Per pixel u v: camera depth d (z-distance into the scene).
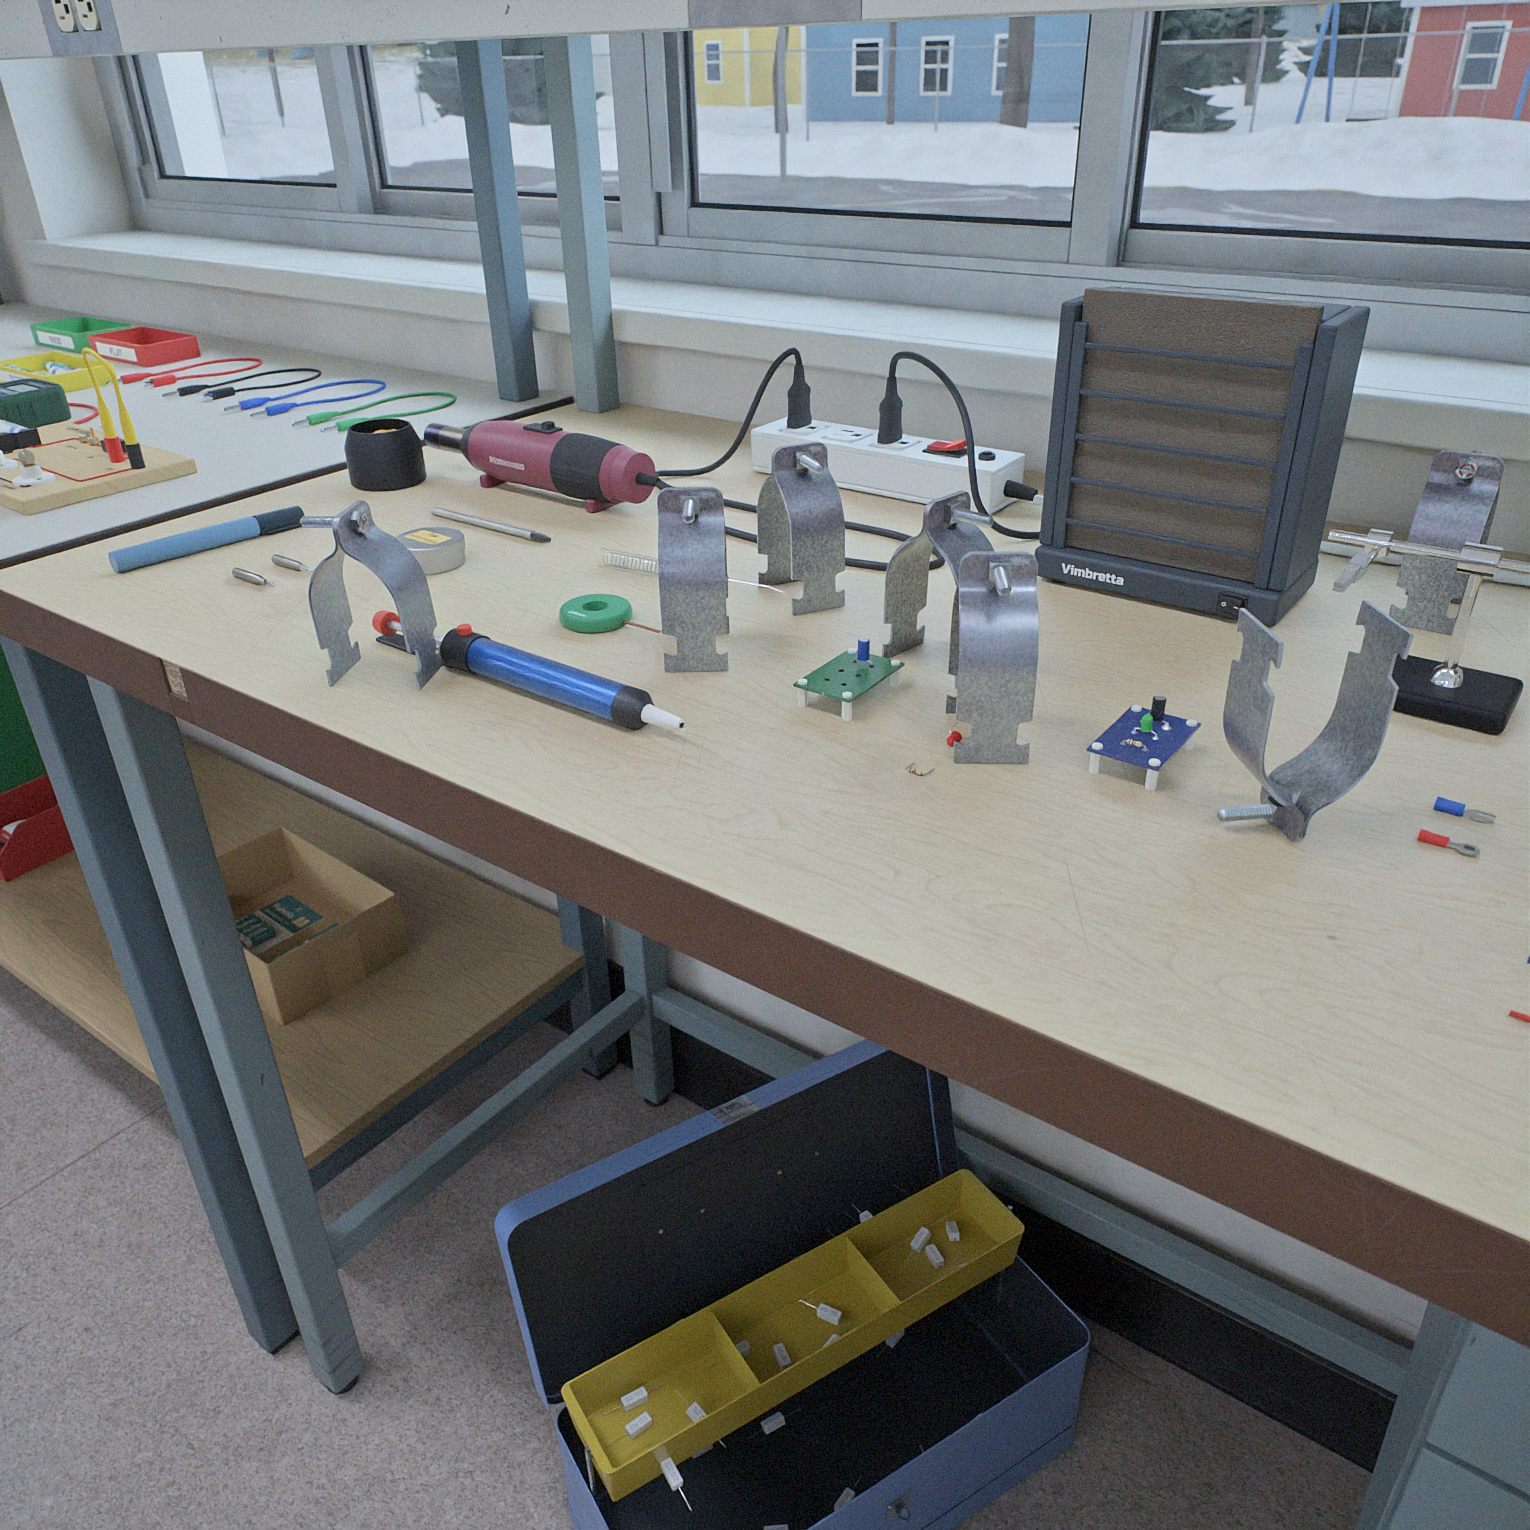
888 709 0.628
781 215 1.179
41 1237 1.464
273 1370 1.308
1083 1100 0.418
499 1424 1.250
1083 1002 0.431
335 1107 1.334
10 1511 1.185
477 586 0.790
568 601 0.740
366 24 0.880
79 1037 1.769
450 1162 1.317
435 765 0.588
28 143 1.684
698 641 0.663
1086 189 1.002
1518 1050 0.406
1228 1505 1.165
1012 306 1.074
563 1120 1.609
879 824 0.534
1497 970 0.441
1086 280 1.027
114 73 1.673
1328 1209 0.377
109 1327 1.357
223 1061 1.048
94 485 0.969
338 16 0.893
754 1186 1.189
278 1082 1.085
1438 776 0.559
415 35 0.857
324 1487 1.198
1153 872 0.498
